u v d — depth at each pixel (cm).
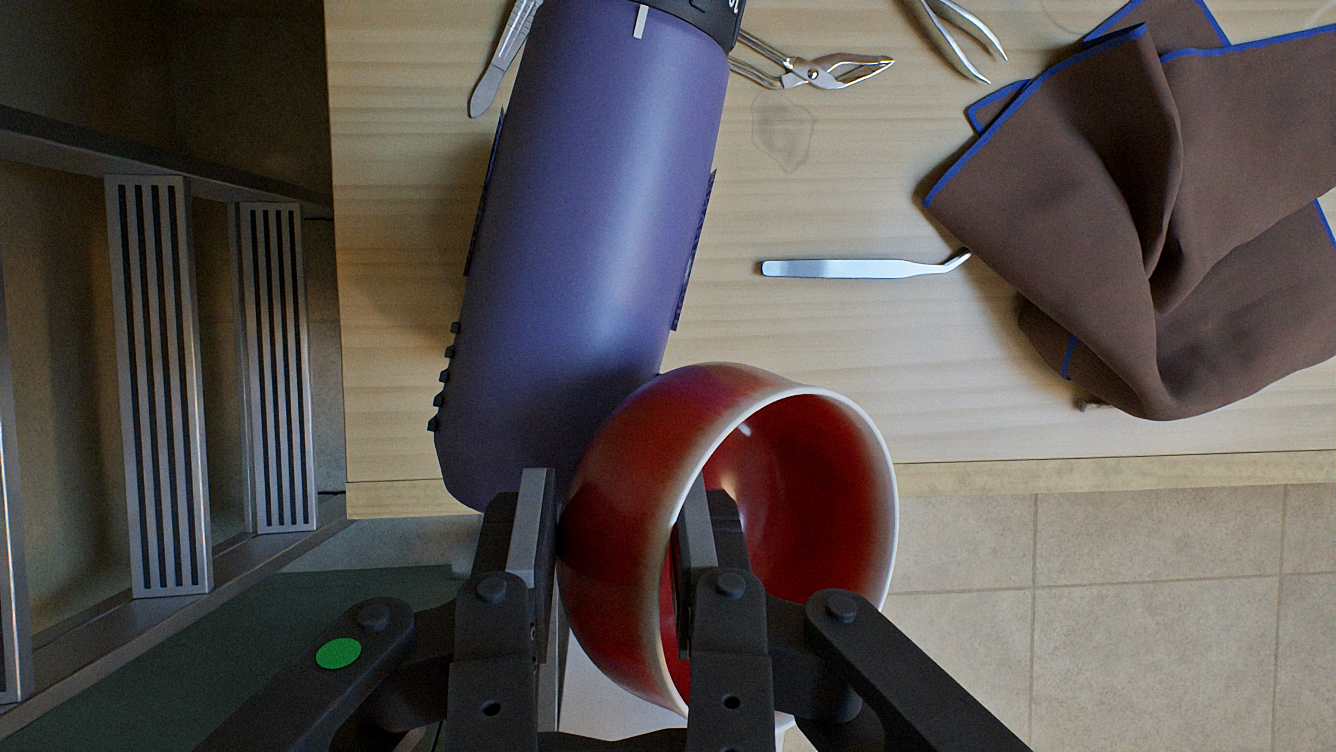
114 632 77.5
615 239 23.0
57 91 96.6
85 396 100.8
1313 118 49.5
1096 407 50.1
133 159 76.4
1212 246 48.5
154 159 79.3
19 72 90.0
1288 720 157.6
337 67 44.2
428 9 44.4
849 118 47.5
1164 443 51.4
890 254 48.5
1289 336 48.1
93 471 102.2
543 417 23.1
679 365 47.6
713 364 20.8
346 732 14.9
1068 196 46.3
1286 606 155.5
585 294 23.0
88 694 93.0
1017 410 50.2
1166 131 44.5
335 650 13.8
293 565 134.3
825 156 47.5
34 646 74.8
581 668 115.3
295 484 109.8
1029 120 47.7
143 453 85.0
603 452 19.2
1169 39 49.1
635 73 22.7
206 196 101.8
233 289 108.1
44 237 93.4
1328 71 50.3
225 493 132.2
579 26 22.8
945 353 49.4
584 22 22.8
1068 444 50.7
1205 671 154.7
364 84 44.4
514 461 23.2
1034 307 48.8
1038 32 48.3
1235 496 152.4
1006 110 47.8
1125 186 48.9
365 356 45.6
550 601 18.0
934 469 49.9
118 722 86.7
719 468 24.3
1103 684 152.6
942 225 48.7
